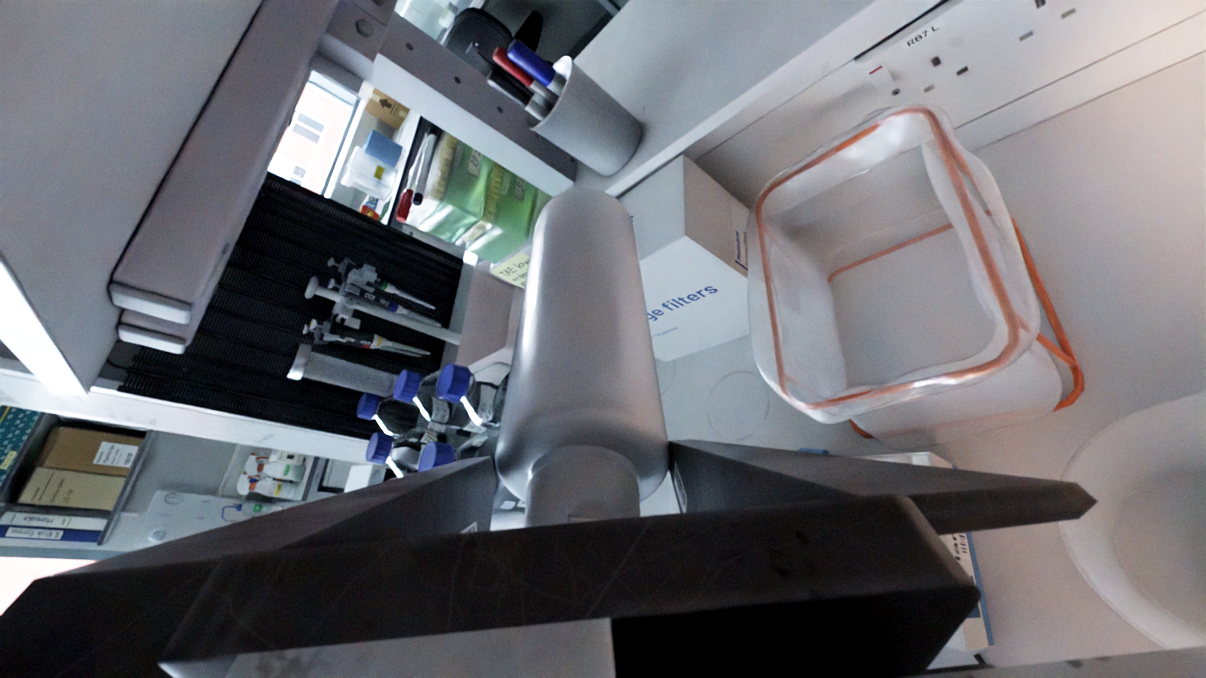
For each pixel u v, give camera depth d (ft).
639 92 1.674
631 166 1.558
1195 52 1.155
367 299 3.126
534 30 9.348
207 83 0.941
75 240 0.620
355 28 1.364
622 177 1.579
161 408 3.422
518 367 0.474
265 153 1.040
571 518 0.355
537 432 0.397
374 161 10.273
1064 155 1.295
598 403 0.397
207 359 3.358
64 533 6.449
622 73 3.475
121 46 0.525
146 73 0.623
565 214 0.671
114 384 3.063
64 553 7.734
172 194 0.906
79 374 0.897
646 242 1.476
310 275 4.054
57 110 0.452
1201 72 1.141
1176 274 1.067
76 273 0.671
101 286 0.808
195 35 0.752
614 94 1.817
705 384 1.982
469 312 2.846
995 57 1.176
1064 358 1.077
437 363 4.497
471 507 0.351
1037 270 1.260
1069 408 1.130
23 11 0.352
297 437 4.119
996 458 1.202
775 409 1.705
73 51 0.437
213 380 3.452
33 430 6.473
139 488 7.703
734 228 1.568
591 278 0.540
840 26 1.074
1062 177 1.283
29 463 6.770
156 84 0.674
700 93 1.396
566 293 0.520
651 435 0.409
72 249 0.622
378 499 0.215
